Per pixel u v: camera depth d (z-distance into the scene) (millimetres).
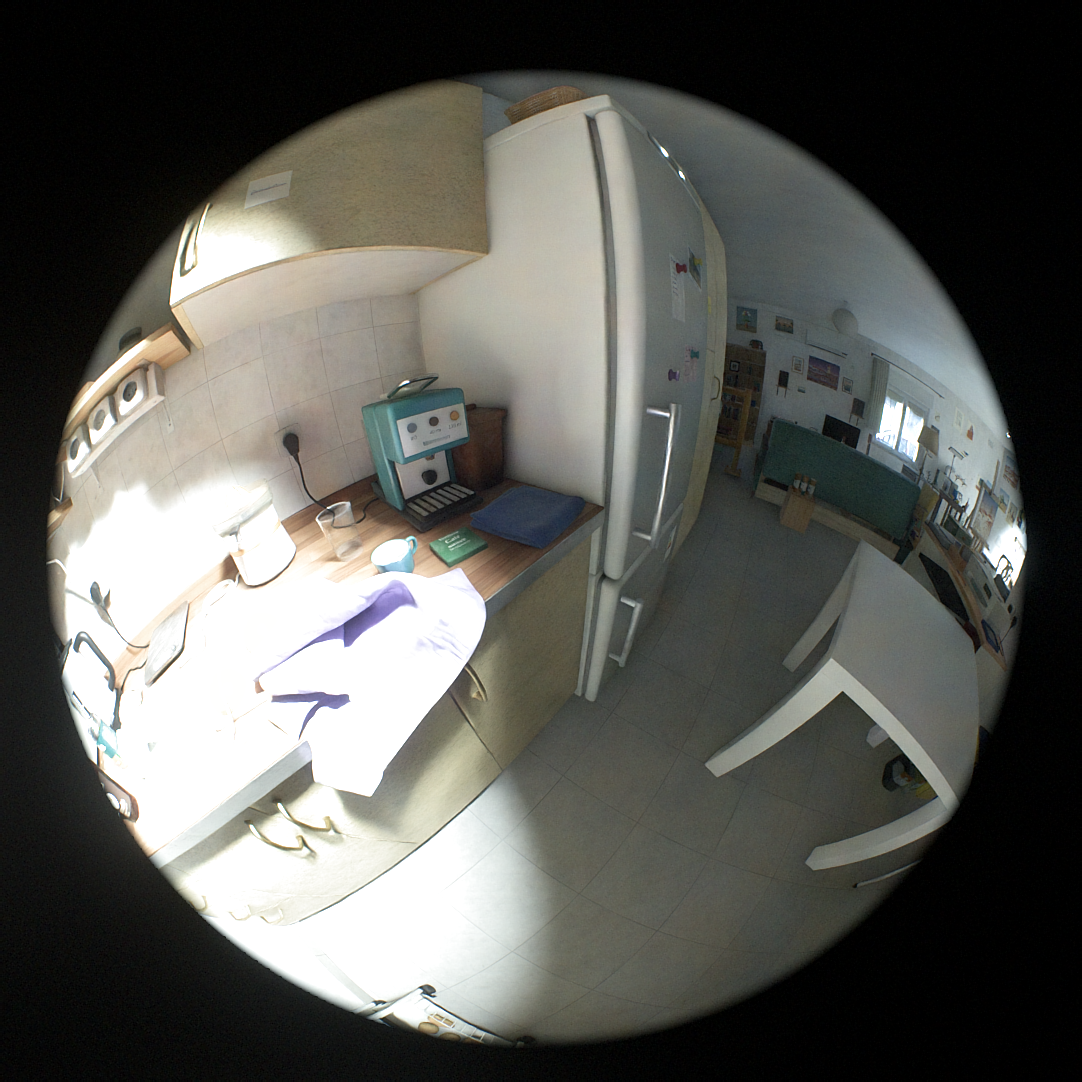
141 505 223
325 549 516
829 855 260
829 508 2089
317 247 179
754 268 1636
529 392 555
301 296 308
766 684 1051
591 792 829
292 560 493
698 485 1591
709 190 608
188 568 375
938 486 1473
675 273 367
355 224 191
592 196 223
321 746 222
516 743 800
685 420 679
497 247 378
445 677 320
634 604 721
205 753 155
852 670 341
